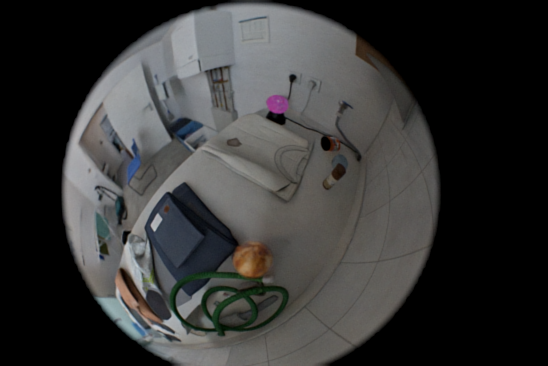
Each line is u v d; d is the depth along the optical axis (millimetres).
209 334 126
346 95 252
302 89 417
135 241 252
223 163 399
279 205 348
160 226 266
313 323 76
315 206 342
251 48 263
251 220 333
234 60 403
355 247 186
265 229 322
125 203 1341
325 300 128
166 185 388
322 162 410
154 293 165
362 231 196
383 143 182
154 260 262
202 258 253
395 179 102
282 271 269
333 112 403
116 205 1099
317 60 174
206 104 1082
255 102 717
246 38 165
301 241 302
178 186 354
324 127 516
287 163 397
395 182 101
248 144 421
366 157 358
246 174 374
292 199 354
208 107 1113
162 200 319
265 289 189
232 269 276
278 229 320
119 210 1093
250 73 490
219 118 1052
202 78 705
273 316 183
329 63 146
